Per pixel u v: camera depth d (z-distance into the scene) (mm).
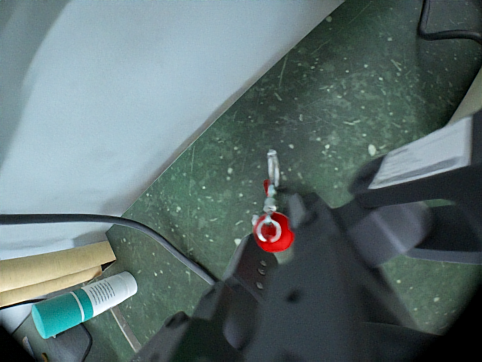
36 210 147
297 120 145
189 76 168
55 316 85
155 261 165
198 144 174
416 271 86
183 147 255
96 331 177
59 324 84
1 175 97
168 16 113
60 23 73
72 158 142
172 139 224
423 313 74
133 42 111
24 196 125
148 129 184
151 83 146
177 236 162
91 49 96
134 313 161
